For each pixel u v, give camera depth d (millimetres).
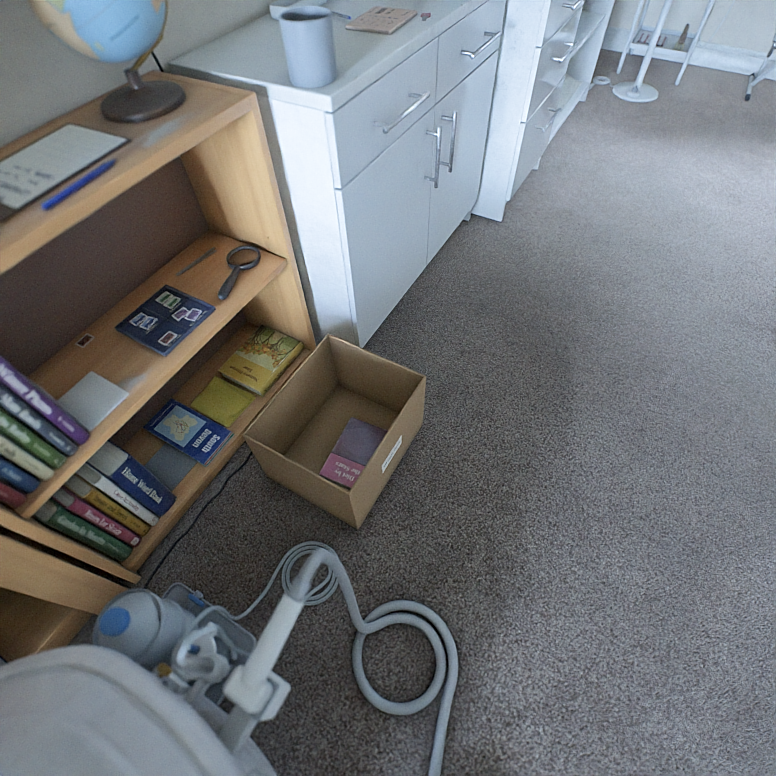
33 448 739
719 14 2532
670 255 1710
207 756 564
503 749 881
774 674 931
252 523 1166
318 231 1069
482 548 1109
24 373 916
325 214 1015
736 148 2151
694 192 1945
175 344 950
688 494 1167
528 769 861
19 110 753
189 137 735
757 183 1974
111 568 986
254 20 1053
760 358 1413
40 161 693
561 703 921
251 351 1369
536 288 1628
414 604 1024
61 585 883
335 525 1156
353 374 1303
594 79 2615
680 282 1623
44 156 701
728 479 1186
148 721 580
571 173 2058
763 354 1422
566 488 1190
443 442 1282
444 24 1026
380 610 1019
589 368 1414
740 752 859
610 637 987
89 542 932
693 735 879
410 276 1494
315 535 1143
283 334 1404
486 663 968
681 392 1350
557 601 1034
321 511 1178
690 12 2590
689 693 920
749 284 1606
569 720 903
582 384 1380
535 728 898
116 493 944
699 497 1161
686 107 2410
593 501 1167
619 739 881
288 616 658
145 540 1079
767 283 1607
